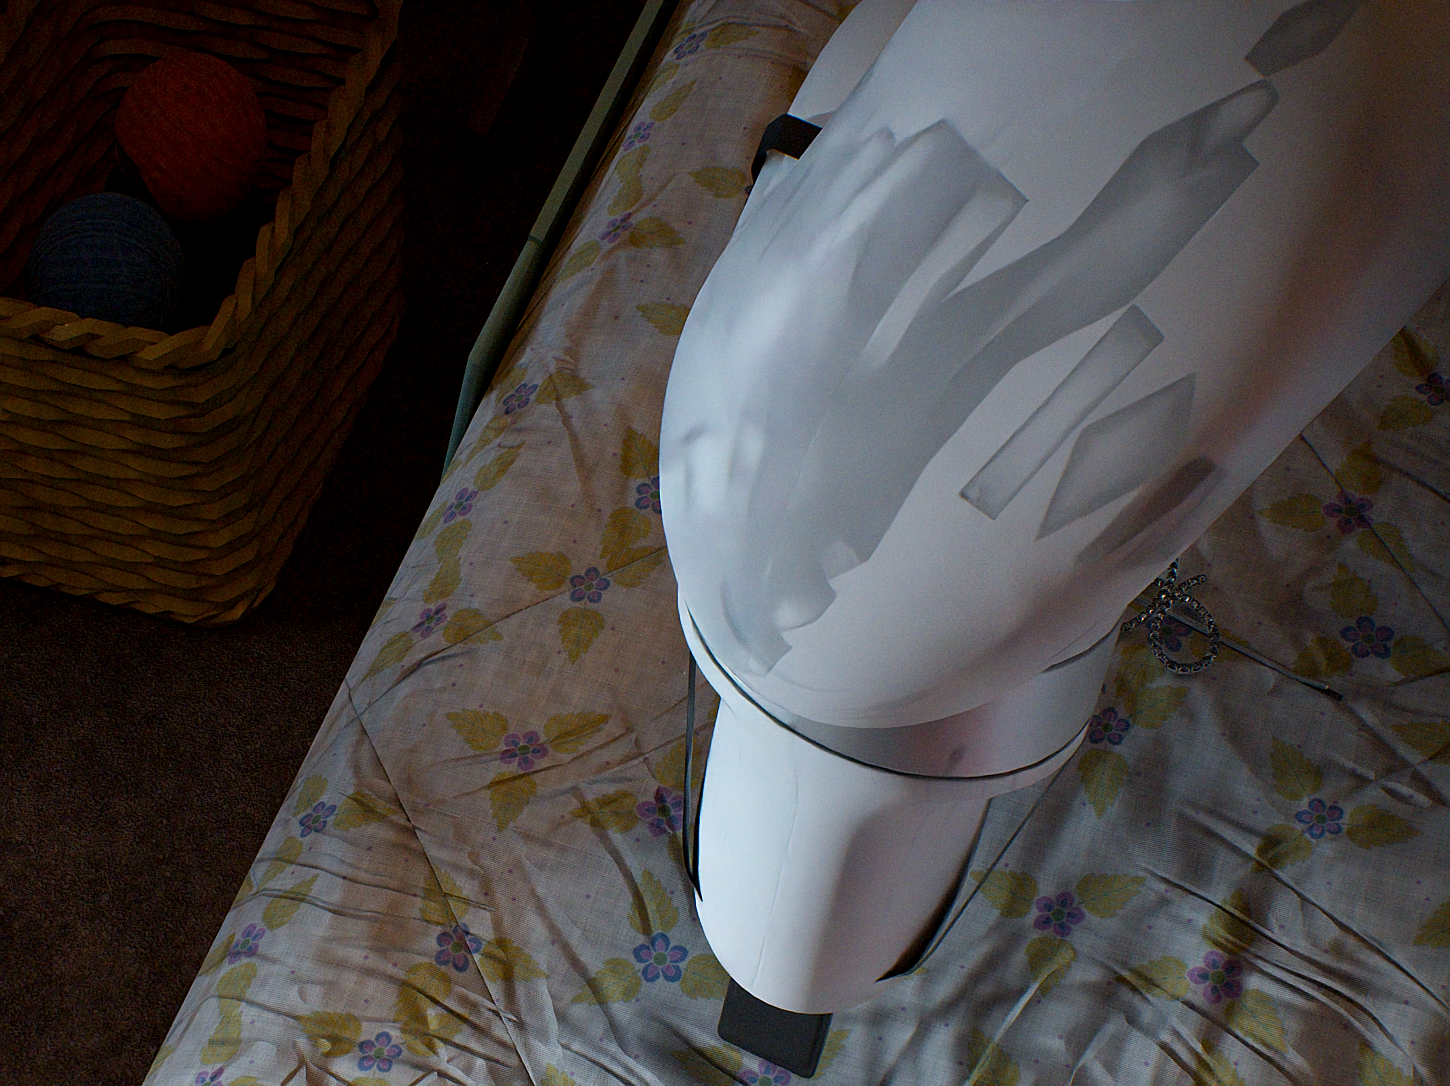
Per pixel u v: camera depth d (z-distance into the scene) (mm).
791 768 585
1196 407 470
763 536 507
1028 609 498
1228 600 805
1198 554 814
